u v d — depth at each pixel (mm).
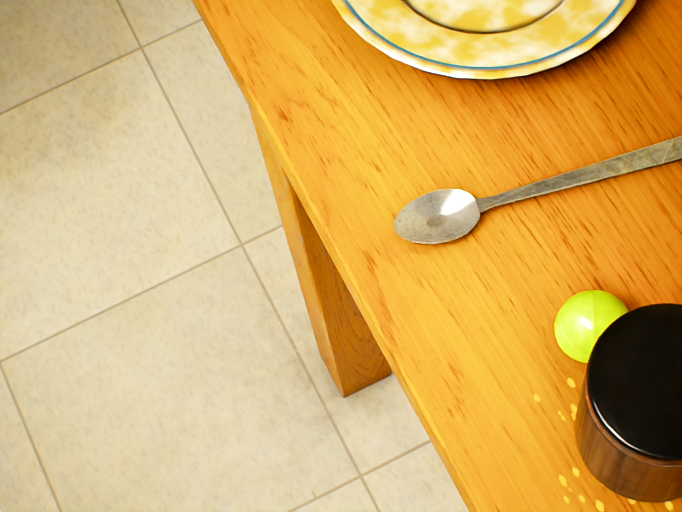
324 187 770
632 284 733
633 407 624
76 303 1571
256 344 1533
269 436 1490
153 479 1481
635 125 770
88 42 1713
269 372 1519
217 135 1644
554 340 724
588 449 670
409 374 723
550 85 785
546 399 711
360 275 747
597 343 638
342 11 792
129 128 1658
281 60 806
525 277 739
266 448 1485
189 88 1673
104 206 1618
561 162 765
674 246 739
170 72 1685
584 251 742
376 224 759
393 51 779
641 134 768
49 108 1679
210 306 1556
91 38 1715
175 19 1716
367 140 780
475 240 750
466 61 776
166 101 1668
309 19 816
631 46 791
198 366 1528
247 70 805
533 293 735
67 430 1511
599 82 783
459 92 788
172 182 1623
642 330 639
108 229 1605
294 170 776
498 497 693
